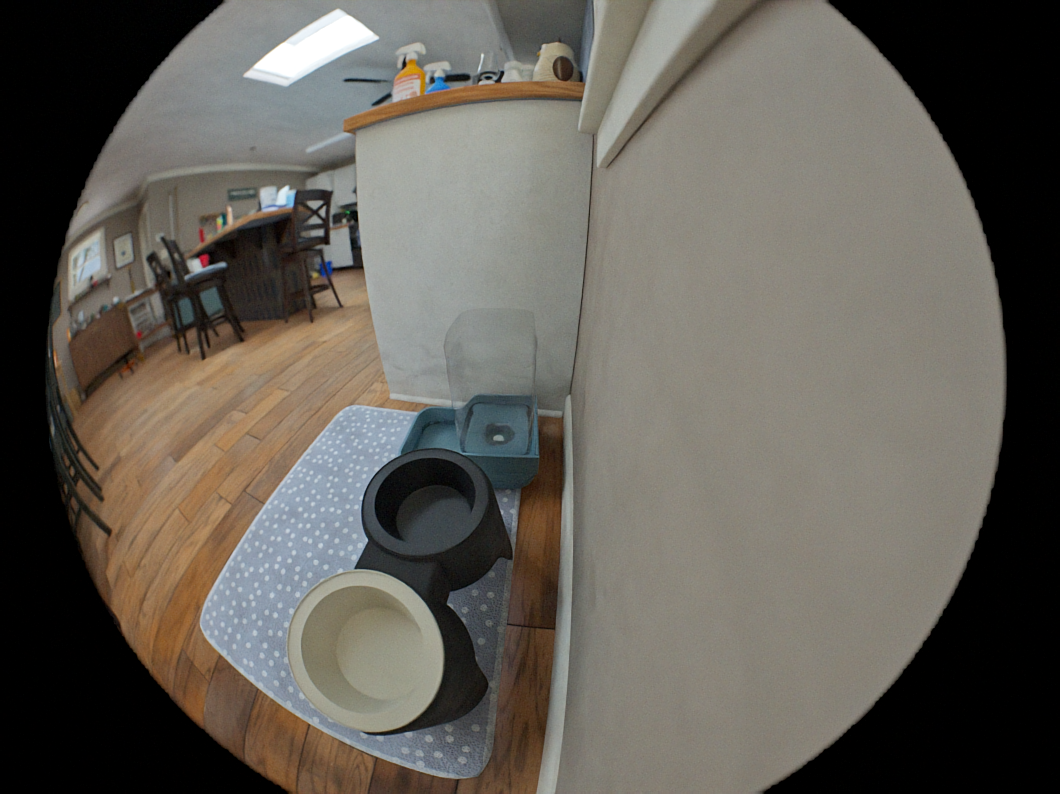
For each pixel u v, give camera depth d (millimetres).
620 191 259
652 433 160
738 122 56
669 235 141
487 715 189
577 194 525
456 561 268
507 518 524
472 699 181
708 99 67
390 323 750
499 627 325
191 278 874
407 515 352
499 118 442
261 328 1623
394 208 573
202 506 359
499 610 352
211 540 299
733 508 70
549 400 825
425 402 876
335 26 663
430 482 402
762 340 67
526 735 164
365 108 2016
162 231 1108
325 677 114
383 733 76
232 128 1058
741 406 77
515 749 141
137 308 1199
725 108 59
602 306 375
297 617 150
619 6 61
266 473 528
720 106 62
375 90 1673
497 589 387
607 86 177
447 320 726
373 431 731
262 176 2530
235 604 211
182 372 952
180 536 251
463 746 136
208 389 829
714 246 93
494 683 239
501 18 385
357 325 1556
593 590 222
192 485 393
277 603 262
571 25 411
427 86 1846
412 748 116
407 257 642
